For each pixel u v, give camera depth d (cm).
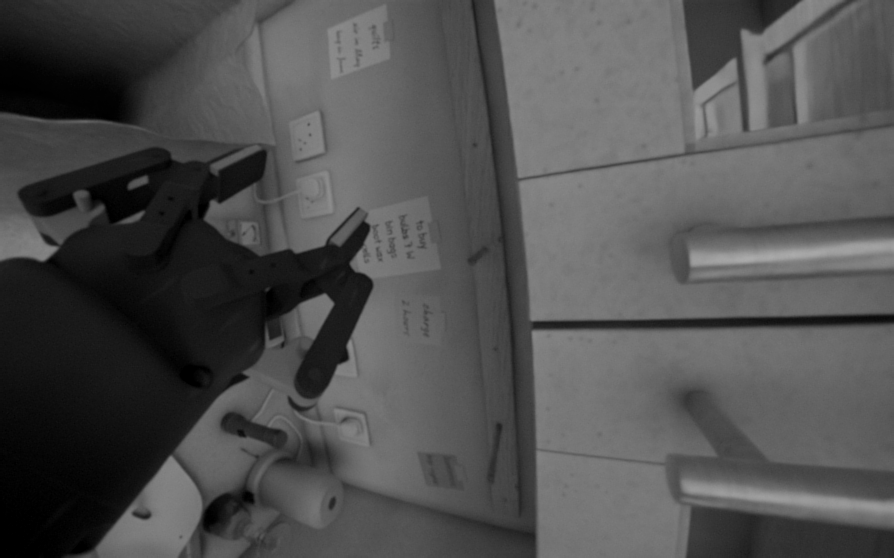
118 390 6.3
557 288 11.1
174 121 30.6
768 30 28.8
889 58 17.9
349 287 13.3
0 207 28.9
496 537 52.3
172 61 31.9
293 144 60.8
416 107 49.7
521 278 46.7
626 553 11.2
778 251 5.2
